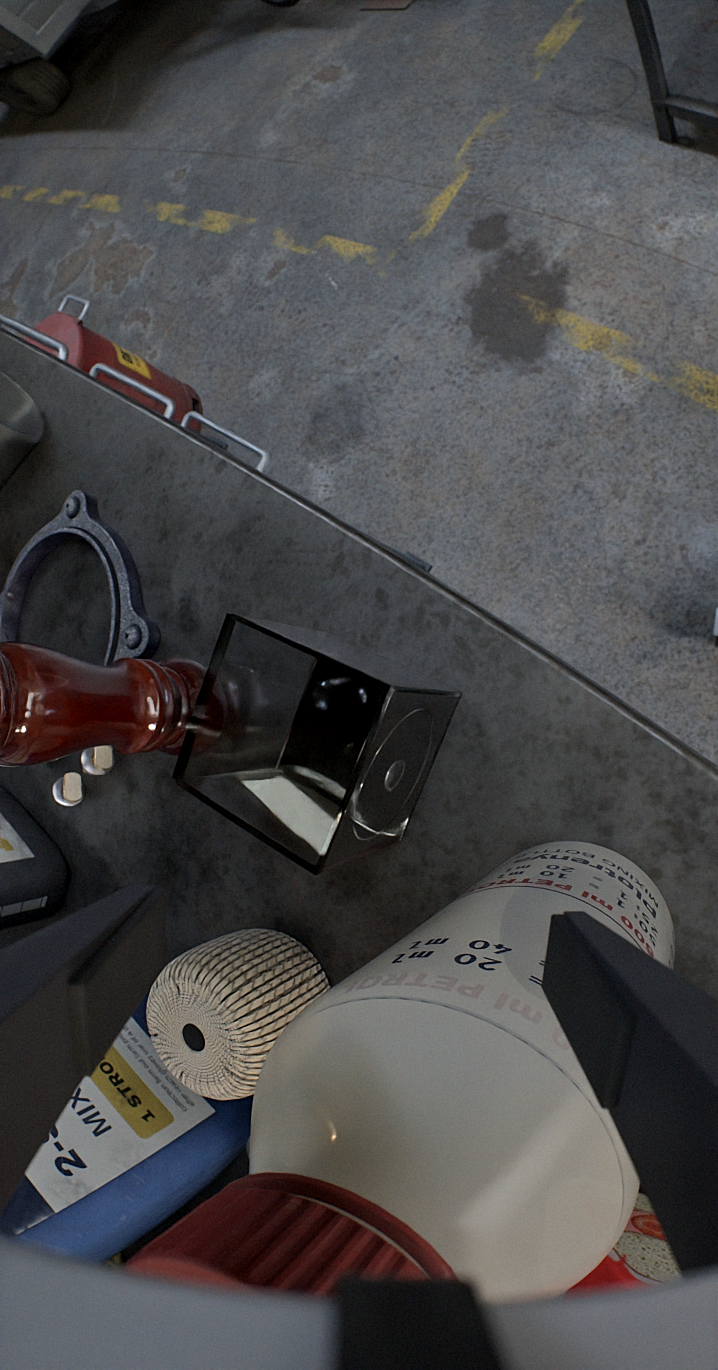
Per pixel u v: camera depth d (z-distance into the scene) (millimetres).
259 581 353
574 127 1138
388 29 1377
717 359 1018
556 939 92
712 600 1021
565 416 1147
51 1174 219
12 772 451
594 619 1113
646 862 257
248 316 1508
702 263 1026
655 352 1071
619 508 1099
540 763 281
